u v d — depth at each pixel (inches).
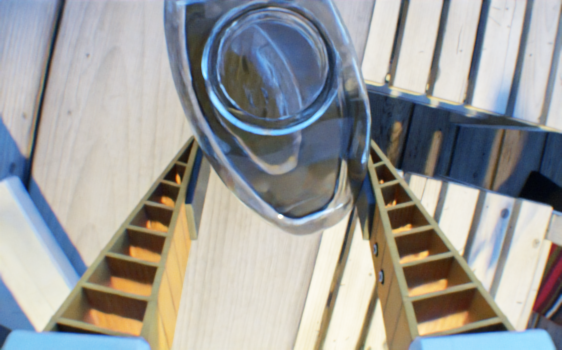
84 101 10.70
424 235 4.34
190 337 11.39
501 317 3.41
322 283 23.78
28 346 3.02
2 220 10.12
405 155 42.01
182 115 10.90
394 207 4.58
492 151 42.59
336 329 24.05
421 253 4.48
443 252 4.18
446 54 23.20
